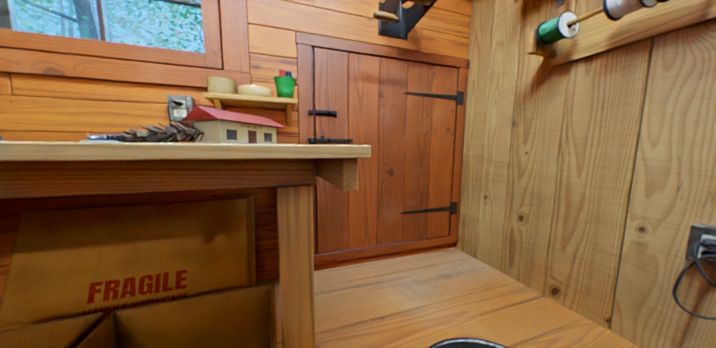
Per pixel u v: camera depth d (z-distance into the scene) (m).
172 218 0.817
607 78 0.700
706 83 0.541
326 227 1.036
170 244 0.797
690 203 0.567
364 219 1.093
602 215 0.722
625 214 0.676
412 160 1.140
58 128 0.729
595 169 0.733
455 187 1.247
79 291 0.698
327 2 0.944
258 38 0.879
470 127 1.194
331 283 0.966
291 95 0.847
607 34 0.682
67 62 0.705
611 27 0.674
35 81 0.700
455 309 0.810
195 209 0.846
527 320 0.758
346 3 0.969
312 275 0.458
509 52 0.985
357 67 0.997
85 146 0.183
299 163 0.434
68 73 0.708
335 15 0.960
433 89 1.132
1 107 0.684
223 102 0.817
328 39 0.944
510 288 0.934
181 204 0.836
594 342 0.671
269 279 0.994
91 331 0.463
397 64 1.055
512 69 0.975
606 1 0.589
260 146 0.224
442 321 0.753
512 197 0.994
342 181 0.289
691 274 0.570
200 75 0.818
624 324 0.684
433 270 1.073
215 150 0.212
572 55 0.763
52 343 0.469
